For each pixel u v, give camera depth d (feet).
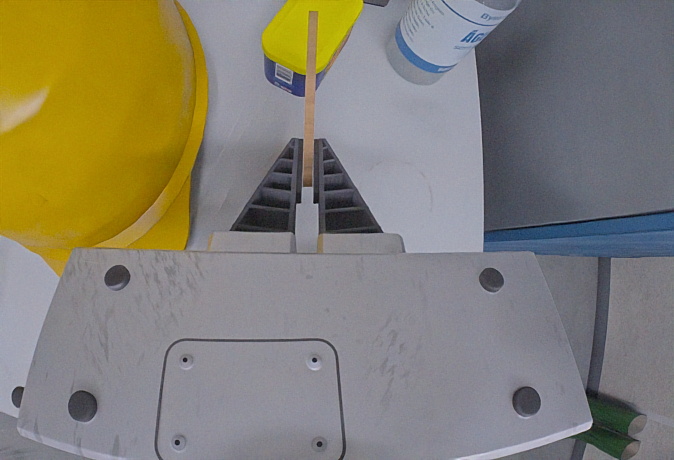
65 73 0.358
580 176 0.856
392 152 0.913
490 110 1.336
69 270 0.204
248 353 0.186
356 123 0.899
